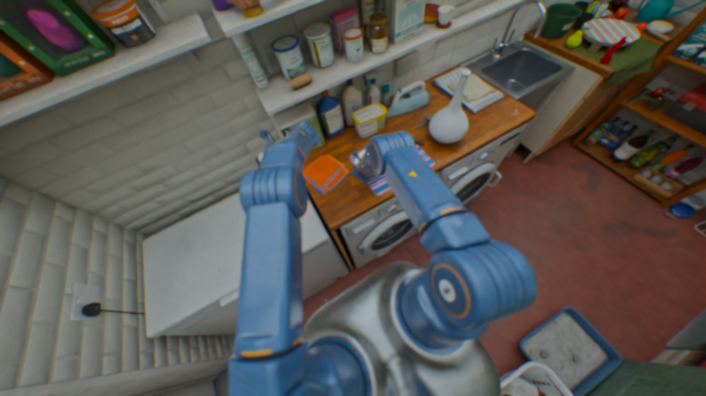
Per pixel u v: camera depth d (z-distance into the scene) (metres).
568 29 1.507
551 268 1.675
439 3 1.154
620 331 1.444
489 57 1.590
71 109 0.785
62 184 0.939
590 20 1.501
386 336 0.459
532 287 0.313
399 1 0.879
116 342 0.910
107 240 1.101
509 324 1.540
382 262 1.852
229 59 0.904
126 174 1.035
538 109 1.719
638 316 1.470
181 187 1.223
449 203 0.384
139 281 1.150
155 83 0.847
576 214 1.846
